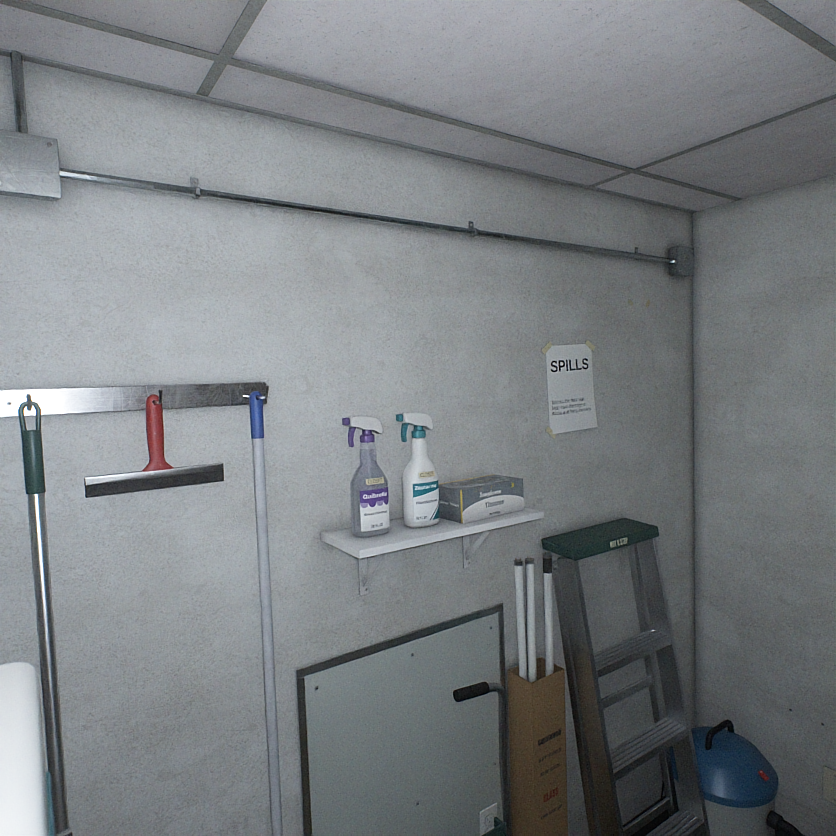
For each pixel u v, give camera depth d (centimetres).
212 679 129.3
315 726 143.2
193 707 127.2
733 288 214.3
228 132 127.5
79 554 114.2
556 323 185.9
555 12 98.6
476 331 167.9
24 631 109.6
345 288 144.3
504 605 177.3
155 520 121.7
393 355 152.6
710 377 223.6
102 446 115.9
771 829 191.7
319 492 142.2
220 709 130.5
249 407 132.0
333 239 142.1
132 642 120.0
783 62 117.3
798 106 137.3
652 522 217.5
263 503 124.7
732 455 218.5
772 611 210.1
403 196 152.8
